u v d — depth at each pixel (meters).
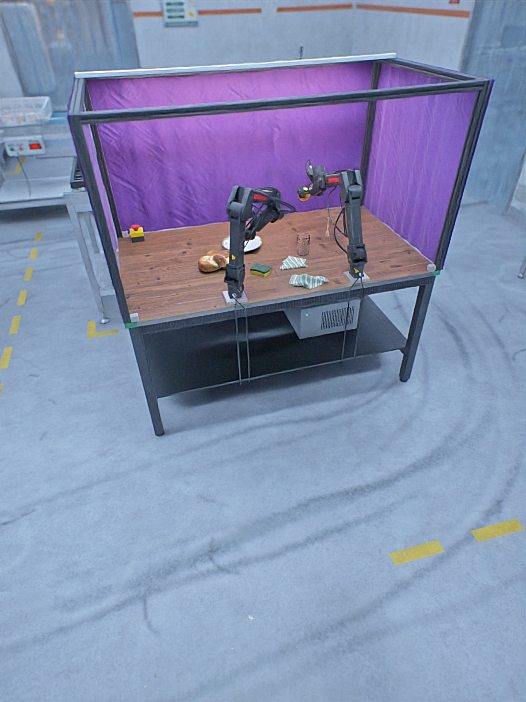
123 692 1.521
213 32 6.214
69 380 2.718
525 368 2.720
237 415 2.466
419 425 2.386
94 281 2.981
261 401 2.546
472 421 2.402
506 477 2.132
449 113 1.951
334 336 2.615
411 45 5.393
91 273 2.943
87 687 1.535
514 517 1.975
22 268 3.822
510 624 1.657
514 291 3.388
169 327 1.924
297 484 2.118
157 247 2.442
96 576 1.812
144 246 2.454
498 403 2.501
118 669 1.571
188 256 2.353
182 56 6.281
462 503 2.029
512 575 1.788
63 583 1.796
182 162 2.424
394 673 1.545
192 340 2.613
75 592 1.768
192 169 2.456
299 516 1.992
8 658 1.608
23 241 4.230
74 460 2.256
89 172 1.515
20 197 4.427
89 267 2.915
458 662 1.568
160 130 2.305
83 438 2.364
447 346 2.898
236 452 2.270
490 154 5.988
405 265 2.230
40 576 1.820
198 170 2.471
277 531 1.939
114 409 2.522
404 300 3.327
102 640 1.639
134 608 1.717
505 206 4.406
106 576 1.811
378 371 2.724
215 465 2.211
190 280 2.160
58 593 1.767
